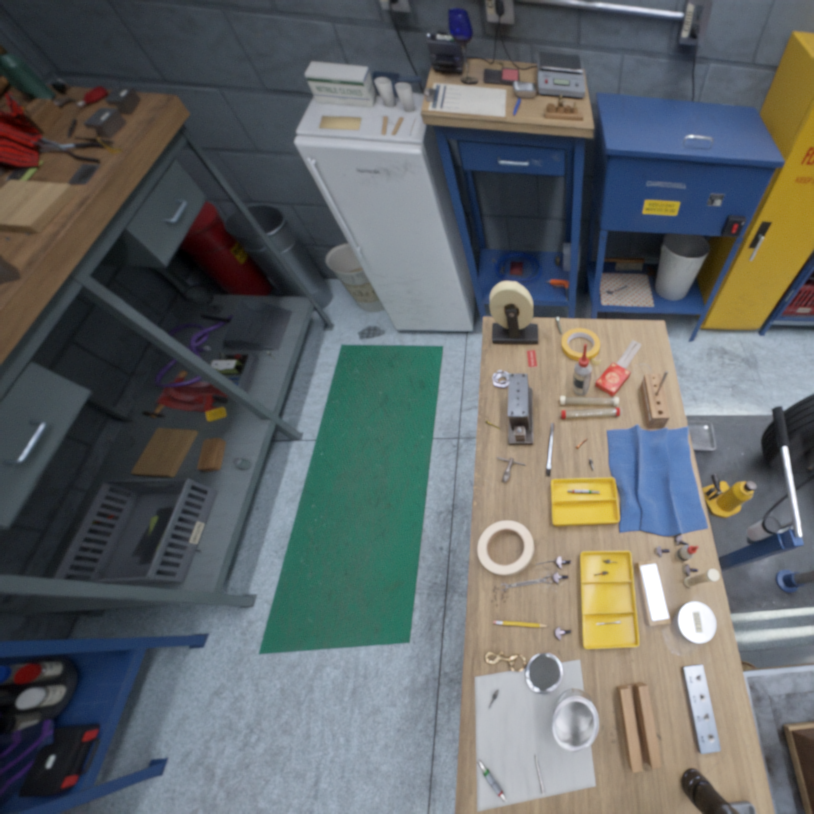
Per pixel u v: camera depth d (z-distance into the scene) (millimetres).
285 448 1632
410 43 1275
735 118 1412
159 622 1310
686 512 716
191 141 1189
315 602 1379
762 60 1374
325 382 1796
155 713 1203
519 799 510
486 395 789
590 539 676
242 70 1307
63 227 850
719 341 2172
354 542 1484
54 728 996
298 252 1740
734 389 2026
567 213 1805
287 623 1342
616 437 772
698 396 1981
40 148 959
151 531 1257
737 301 1962
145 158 1025
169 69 1292
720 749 544
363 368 1844
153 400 1473
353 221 1407
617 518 689
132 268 1507
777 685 676
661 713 570
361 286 1846
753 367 2109
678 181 1348
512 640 593
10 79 984
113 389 1425
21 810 925
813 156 1352
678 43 1318
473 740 533
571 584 639
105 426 1395
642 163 1286
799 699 670
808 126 1266
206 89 1345
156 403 1469
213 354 1591
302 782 1165
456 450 1708
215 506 1322
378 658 1328
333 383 1791
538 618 611
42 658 1026
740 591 1099
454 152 1573
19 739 961
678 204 1423
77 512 1270
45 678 1016
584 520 688
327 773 1180
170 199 1123
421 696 1291
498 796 509
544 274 1903
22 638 1156
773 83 1414
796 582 1060
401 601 1409
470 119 1135
